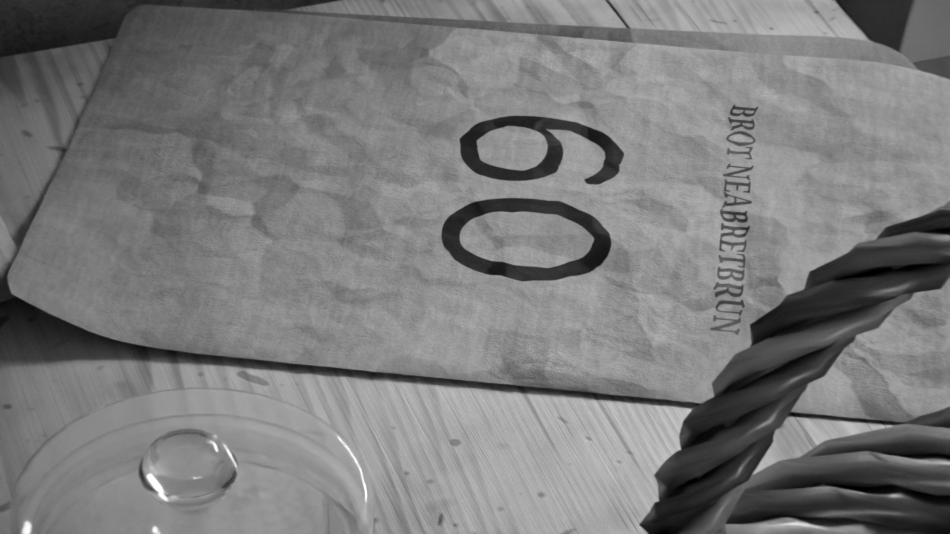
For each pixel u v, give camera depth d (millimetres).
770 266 834
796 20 955
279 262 827
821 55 933
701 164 877
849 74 921
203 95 900
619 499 749
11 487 744
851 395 785
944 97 917
